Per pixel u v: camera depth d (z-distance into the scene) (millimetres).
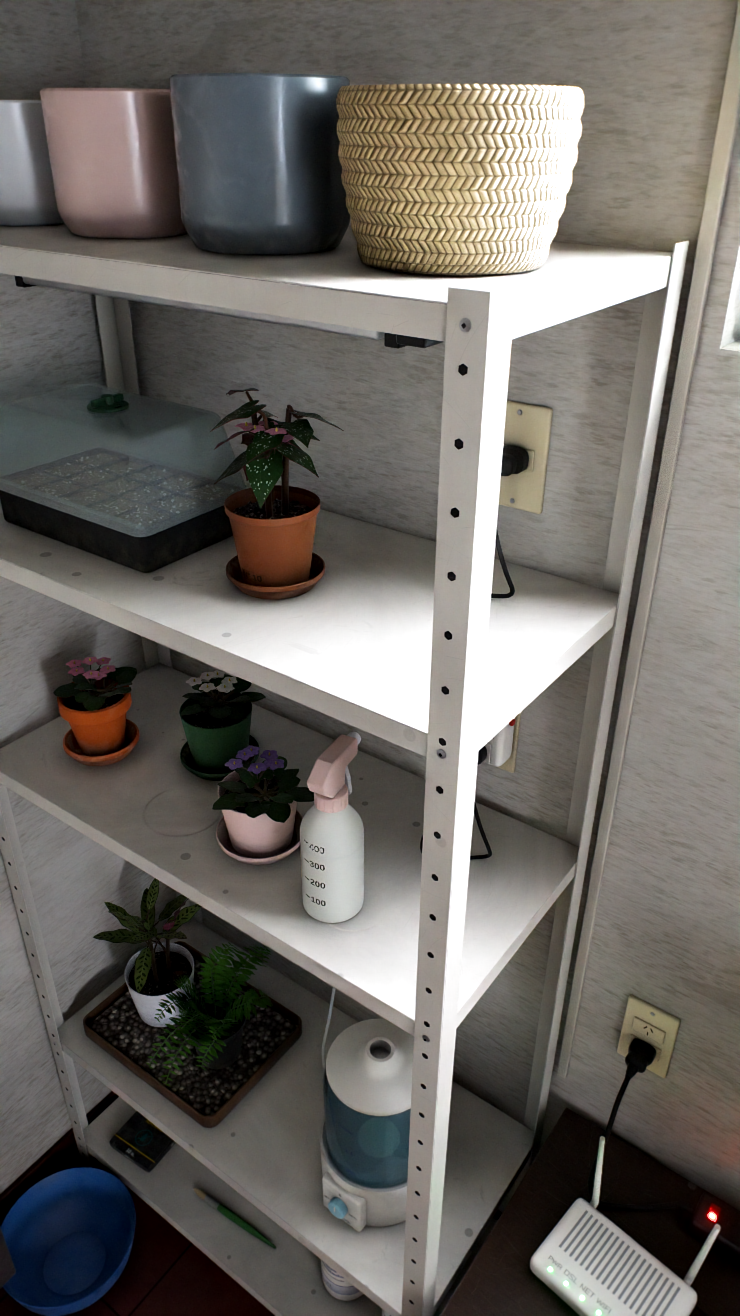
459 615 701
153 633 955
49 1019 1611
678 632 1003
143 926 1594
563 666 907
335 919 1070
